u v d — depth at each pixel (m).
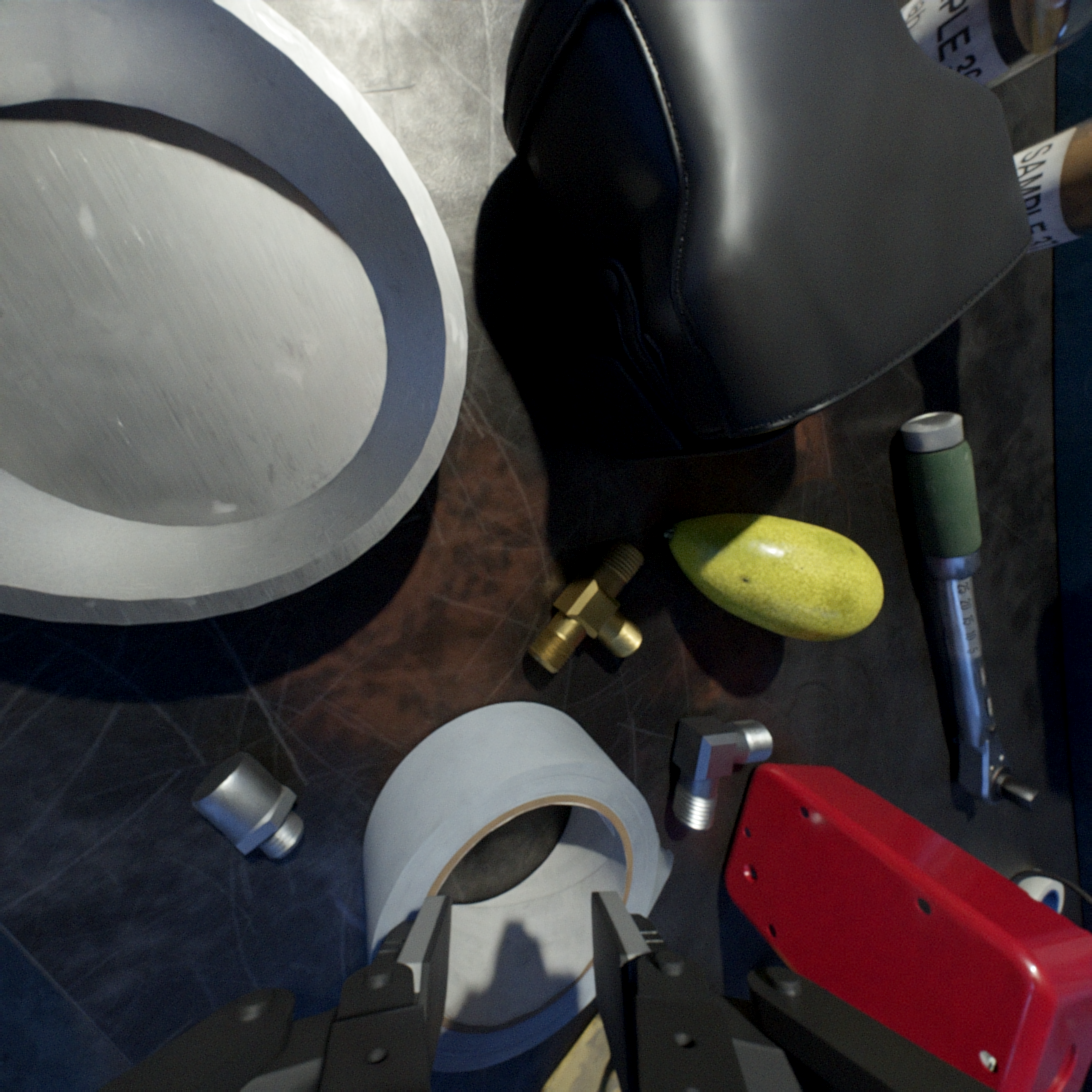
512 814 0.157
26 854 0.144
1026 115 0.292
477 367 0.179
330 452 0.149
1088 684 0.409
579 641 0.196
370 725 0.180
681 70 0.104
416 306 0.139
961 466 0.267
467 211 0.170
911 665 0.328
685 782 0.236
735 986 0.293
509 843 0.213
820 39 0.110
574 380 0.177
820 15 0.109
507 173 0.173
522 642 0.202
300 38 0.112
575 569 0.208
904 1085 0.062
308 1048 0.076
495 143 0.170
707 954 0.279
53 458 0.123
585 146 0.126
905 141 0.121
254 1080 0.070
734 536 0.199
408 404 0.144
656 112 0.111
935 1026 0.184
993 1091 0.062
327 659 0.170
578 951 0.185
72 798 0.146
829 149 0.112
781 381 0.115
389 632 0.178
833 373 0.117
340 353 0.147
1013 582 0.368
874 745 0.322
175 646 0.151
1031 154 0.221
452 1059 0.160
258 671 0.162
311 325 0.143
